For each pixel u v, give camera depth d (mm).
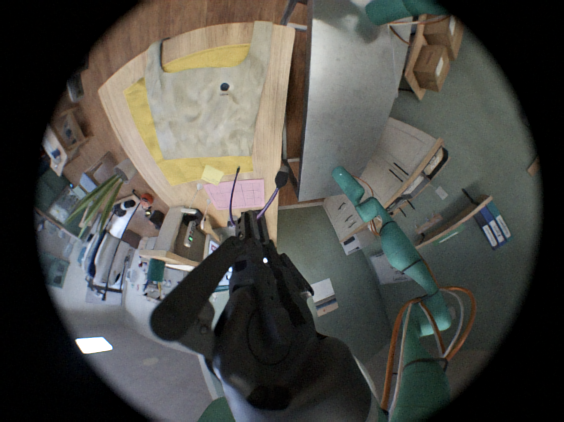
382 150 671
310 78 181
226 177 356
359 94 216
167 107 94
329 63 135
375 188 848
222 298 833
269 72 131
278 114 231
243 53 76
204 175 313
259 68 114
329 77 176
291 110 709
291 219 1690
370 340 512
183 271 1520
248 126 225
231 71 101
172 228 300
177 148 192
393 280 805
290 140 957
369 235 1158
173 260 249
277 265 74
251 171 368
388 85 155
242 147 277
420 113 320
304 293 82
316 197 699
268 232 830
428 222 497
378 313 759
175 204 360
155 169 202
